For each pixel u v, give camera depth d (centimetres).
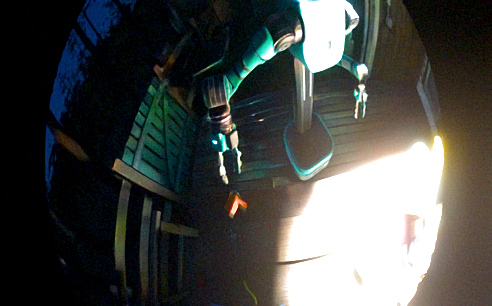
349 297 27.0
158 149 133.5
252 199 59.0
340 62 52.9
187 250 148.2
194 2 259.9
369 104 111.7
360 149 106.3
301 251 42.3
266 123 164.9
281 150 145.1
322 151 101.0
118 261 62.8
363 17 66.2
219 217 62.2
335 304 28.3
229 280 49.8
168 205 145.5
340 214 40.2
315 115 113.9
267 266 46.7
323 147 101.6
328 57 40.2
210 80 28.9
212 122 33.7
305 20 30.0
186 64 196.9
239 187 150.4
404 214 22.0
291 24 31.6
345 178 44.9
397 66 64.8
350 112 122.3
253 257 48.4
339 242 36.9
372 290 21.4
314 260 40.3
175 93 160.6
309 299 35.0
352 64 42.5
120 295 48.8
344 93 133.1
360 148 106.1
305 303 35.0
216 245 57.9
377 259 25.8
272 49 38.7
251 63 45.2
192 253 144.2
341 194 43.8
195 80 223.5
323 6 24.1
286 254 44.1
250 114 180.0
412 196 14.6
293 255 43.0
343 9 23.9
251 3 253.7
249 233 52.5
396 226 21.1
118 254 65.4
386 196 31.8
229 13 308.8
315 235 42.1
